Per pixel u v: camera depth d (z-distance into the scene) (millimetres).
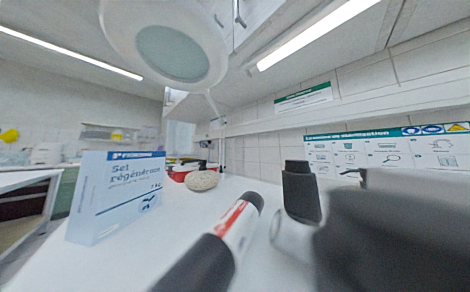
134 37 167
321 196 368
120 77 1827
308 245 59
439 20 242
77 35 1161
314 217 218
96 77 1828
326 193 60
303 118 402
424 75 265
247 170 618
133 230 210
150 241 184
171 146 2018
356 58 342
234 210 196
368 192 61
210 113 850
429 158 249
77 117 1810
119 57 1434
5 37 1183
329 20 213
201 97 595
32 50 1336
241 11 304
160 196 308
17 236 824
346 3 202
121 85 2051
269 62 311
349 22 246
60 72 1712
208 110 787
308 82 445
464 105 216
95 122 1938
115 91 2166
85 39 1202
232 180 564
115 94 2161
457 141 229
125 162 224
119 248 171
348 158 340
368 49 312
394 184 108
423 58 268
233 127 673
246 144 645
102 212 187
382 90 308
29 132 1510
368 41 289
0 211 1086
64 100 1743
